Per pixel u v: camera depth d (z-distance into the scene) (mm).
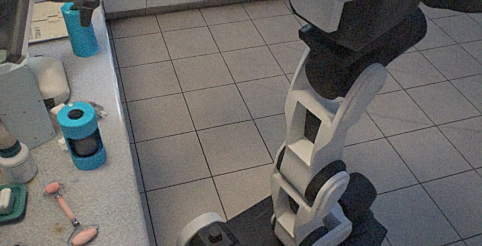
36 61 956
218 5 3000
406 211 1875
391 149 2125
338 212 1457
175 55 2588
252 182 1951
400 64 2613
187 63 2538
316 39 869
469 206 1906
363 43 769
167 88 2376
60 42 1100
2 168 760
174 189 1908
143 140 2103
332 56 850
